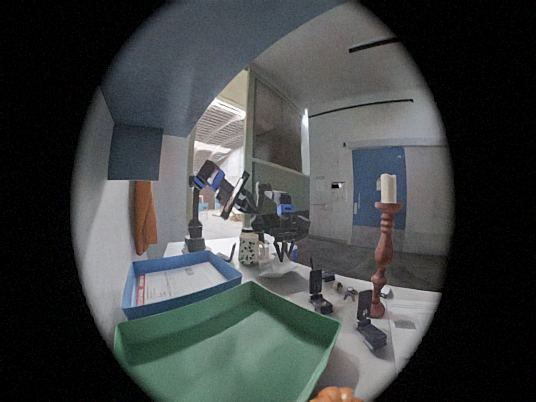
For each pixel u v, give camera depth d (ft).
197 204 2.497
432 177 5.708
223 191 1.406
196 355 0.511
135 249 2.234
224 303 0.942
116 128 0.787
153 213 2.567
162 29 0.285
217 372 0.445
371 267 7.114
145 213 2.319
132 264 1.027
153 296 0.840
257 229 3.523
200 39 0.415
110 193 0.888
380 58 5.267
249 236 2.019
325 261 9.230
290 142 15.832
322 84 10.525
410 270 5.167
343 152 12.492
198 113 1.107
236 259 1.972
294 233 1.906
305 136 24.844
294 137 15.388
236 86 10.628
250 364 0.519
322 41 6.048
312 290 1.073
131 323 0.424
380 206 0.728
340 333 0.656
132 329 0.417
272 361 0.540
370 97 9.409
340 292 1.100
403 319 0.511
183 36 0.367
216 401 0.301
